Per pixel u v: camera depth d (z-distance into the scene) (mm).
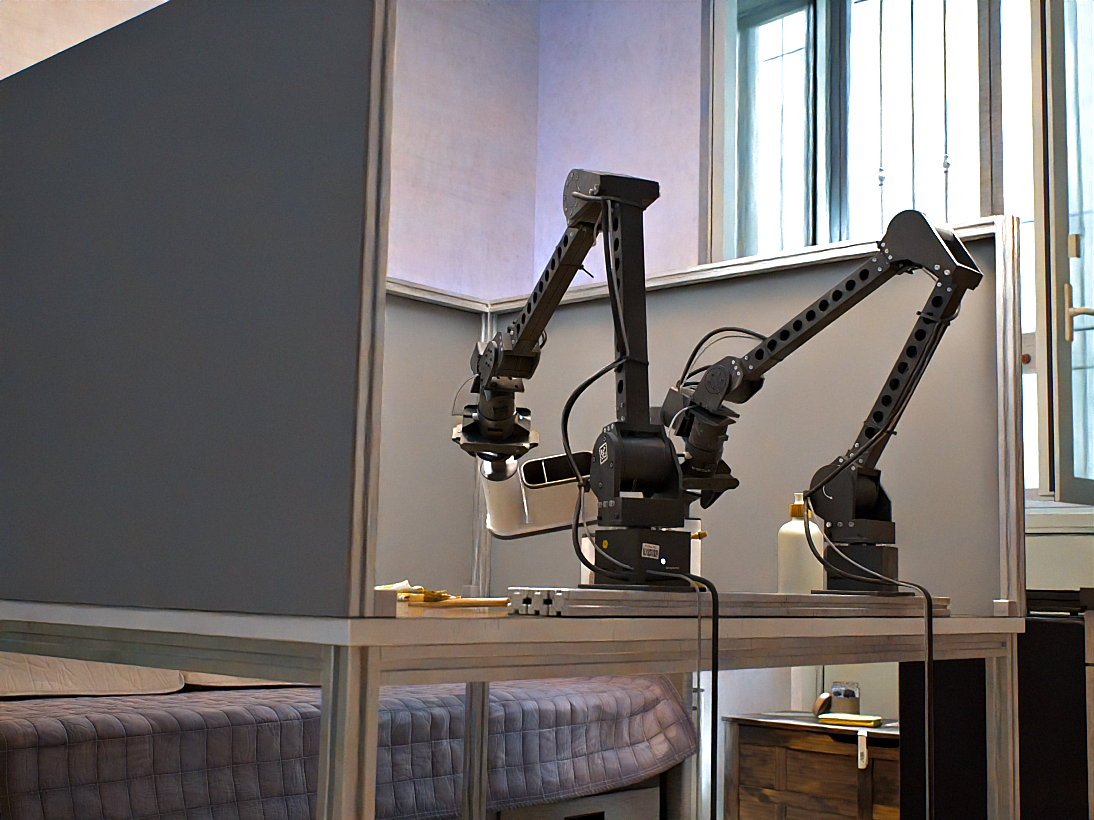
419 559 3098
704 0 4628
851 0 4952
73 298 1686
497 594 3192
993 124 4508
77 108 1730
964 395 2470
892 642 2039
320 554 1316
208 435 1462
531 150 5056
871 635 1979
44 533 1673
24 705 2951
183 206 1541
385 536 3029
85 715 2745
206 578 1437
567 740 3647
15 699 3086
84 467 1626
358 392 1313
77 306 1677
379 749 3196
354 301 1321
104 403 1611
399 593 2348
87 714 2767
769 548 2710
